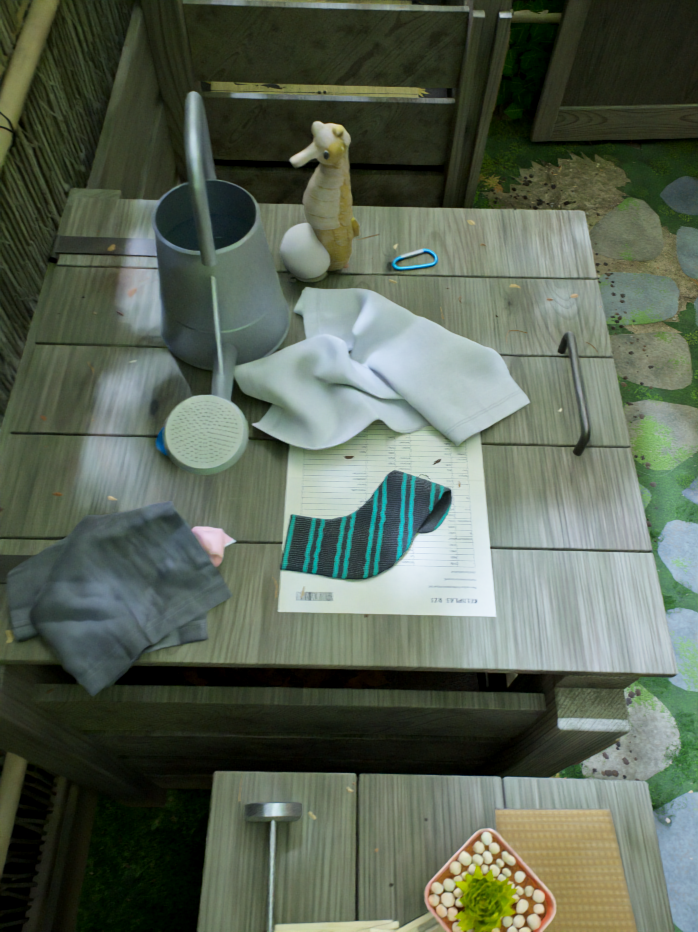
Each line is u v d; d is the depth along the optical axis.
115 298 0.920
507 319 0.915
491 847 0.624
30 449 0.812
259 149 1.668
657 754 1.465
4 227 1.104
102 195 1.037
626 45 2.105
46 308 0.910
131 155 1.334
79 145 1.394
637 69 2.166
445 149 1.660
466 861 0.619
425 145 1.652
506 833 0.702
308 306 0.902
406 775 0.729
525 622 0.725
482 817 0.712
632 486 0.802
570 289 0.941
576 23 2.036
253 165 1.728
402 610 0.728
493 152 2.344
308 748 0.998
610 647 0.714
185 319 0.812
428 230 0.988
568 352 0.891
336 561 0.749
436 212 1.006
